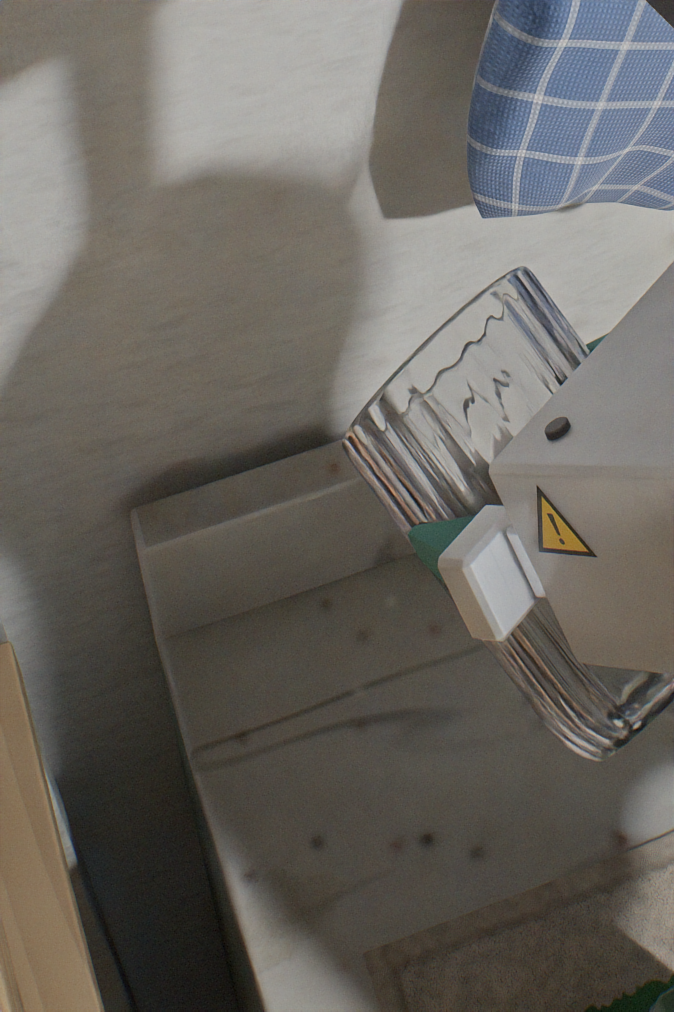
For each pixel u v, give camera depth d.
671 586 0.397
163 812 0.980
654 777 0.769
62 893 0.667
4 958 0.352
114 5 0.592
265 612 0.808
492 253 0.756
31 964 0.650
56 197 0.639
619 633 0.418
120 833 0.979
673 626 0.403
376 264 0.732
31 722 0.722
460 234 0.739
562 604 0.428
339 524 0.786
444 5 0.650
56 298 0.673
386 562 0.823
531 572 0.433
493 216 0.654
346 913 0.729
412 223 0.723
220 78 0.632
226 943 1.002
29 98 0.604
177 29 0.609
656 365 0.424
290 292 0.723
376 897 0.733
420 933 0.722
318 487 0.766
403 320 0.763
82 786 0.927
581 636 0.429
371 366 0.775
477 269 0.759
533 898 0.733
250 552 0.775
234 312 0.718
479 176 0.637
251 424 0.771
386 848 0.746
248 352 0.738
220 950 1.143
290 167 0.675
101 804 0.948
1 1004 0.337
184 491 0.763
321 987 0.710
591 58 0.603
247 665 0.792
